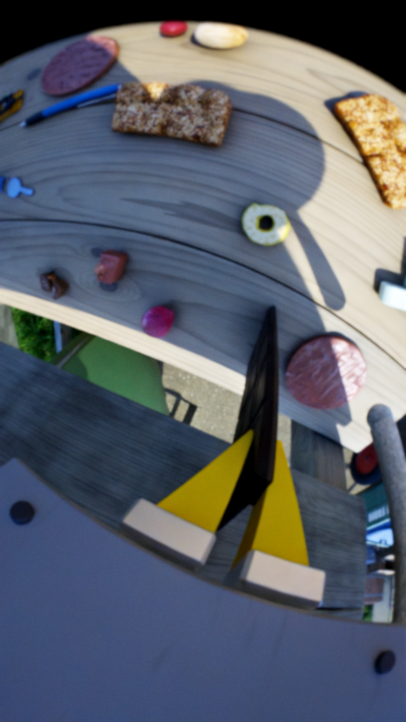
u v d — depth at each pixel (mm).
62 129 92
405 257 103
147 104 69
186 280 197
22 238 195
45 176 135
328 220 116
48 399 190
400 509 78
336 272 144
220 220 148
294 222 129
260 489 81
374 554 2473
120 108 71
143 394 561
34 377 200
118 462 174
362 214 99
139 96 61
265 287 178
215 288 195
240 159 104
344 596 134
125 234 177
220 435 1785
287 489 79
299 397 237
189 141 100
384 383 190
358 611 123
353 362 185
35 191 148
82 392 205
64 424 181
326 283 154
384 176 60
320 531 174
